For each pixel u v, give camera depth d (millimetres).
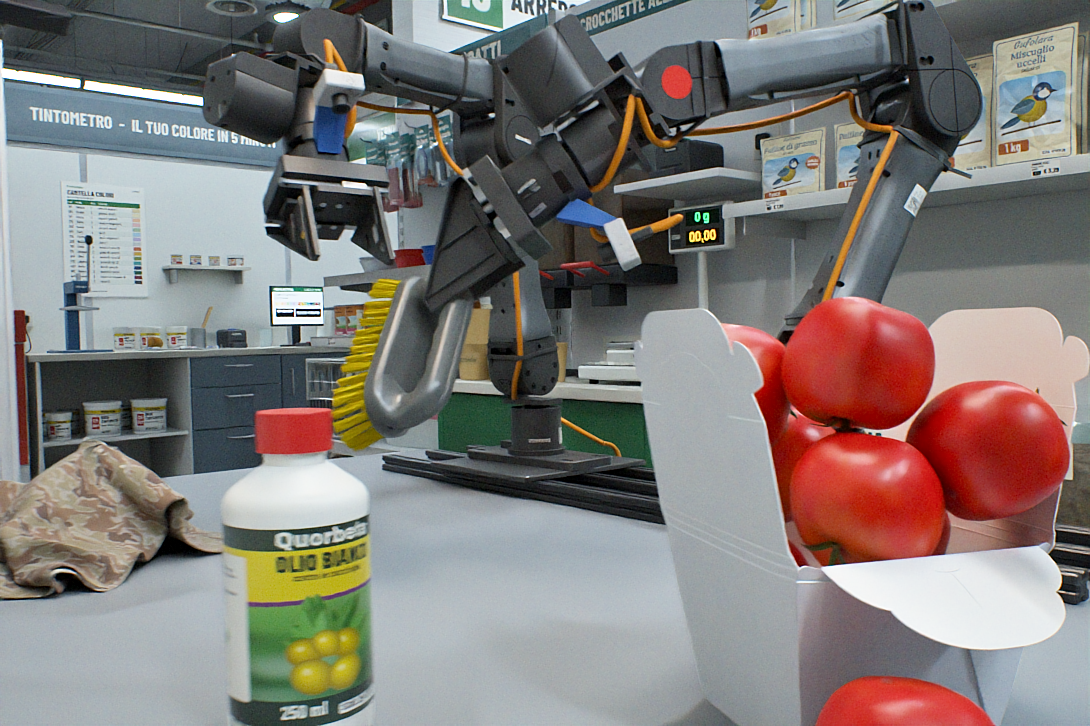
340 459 1423
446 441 2726
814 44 804
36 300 5095
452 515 970
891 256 833
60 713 476
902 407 391
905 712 320
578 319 3061
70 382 5192
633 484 1028
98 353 4681
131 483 790
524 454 1138
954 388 408
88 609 659
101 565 721
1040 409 383
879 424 397
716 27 2599
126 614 645
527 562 767
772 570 380
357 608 431
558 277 2785
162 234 5518
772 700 404
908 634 388
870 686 342
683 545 466
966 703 327
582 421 2293
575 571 735
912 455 382
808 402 408
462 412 2662
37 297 5098
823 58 806
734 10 2552
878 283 830
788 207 2107
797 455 461
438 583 708
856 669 384
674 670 519
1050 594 366
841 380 389
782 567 373
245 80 850
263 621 413
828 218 2352
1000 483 379
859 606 376
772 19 2149
